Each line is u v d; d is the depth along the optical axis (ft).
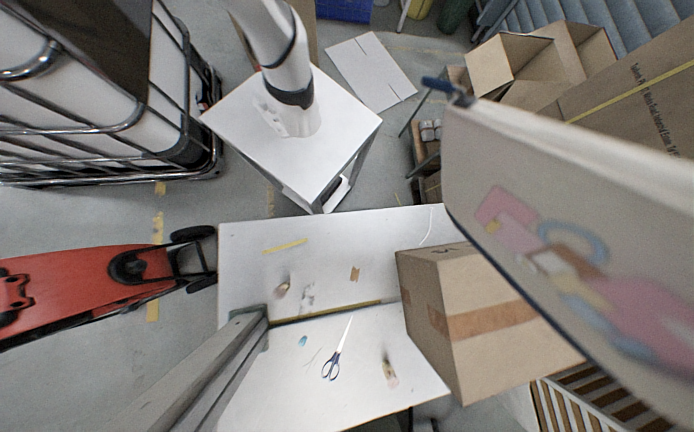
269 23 0.730
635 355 0.244
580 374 2.296
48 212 3.139
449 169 0.447
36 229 3.067
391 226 1.669
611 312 0.243
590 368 2.368
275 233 1.466
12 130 1.834
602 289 0.237
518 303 1.036
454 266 1.004
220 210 3.662
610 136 1.414
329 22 5.096
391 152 4.685
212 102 3.726
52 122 1.887
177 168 3.356
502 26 5.133
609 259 0.210
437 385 1.484
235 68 4.299
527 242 0.319
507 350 0.971
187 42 3.072
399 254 1.510
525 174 0.253
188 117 2.873
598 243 0.212
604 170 0.175
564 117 1.667
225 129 1.436
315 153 1.543
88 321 2.727
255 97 1.508
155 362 3.038
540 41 2.378
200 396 0.657
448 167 0.447
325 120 1.620
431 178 3.846
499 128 0.254
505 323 0.997
